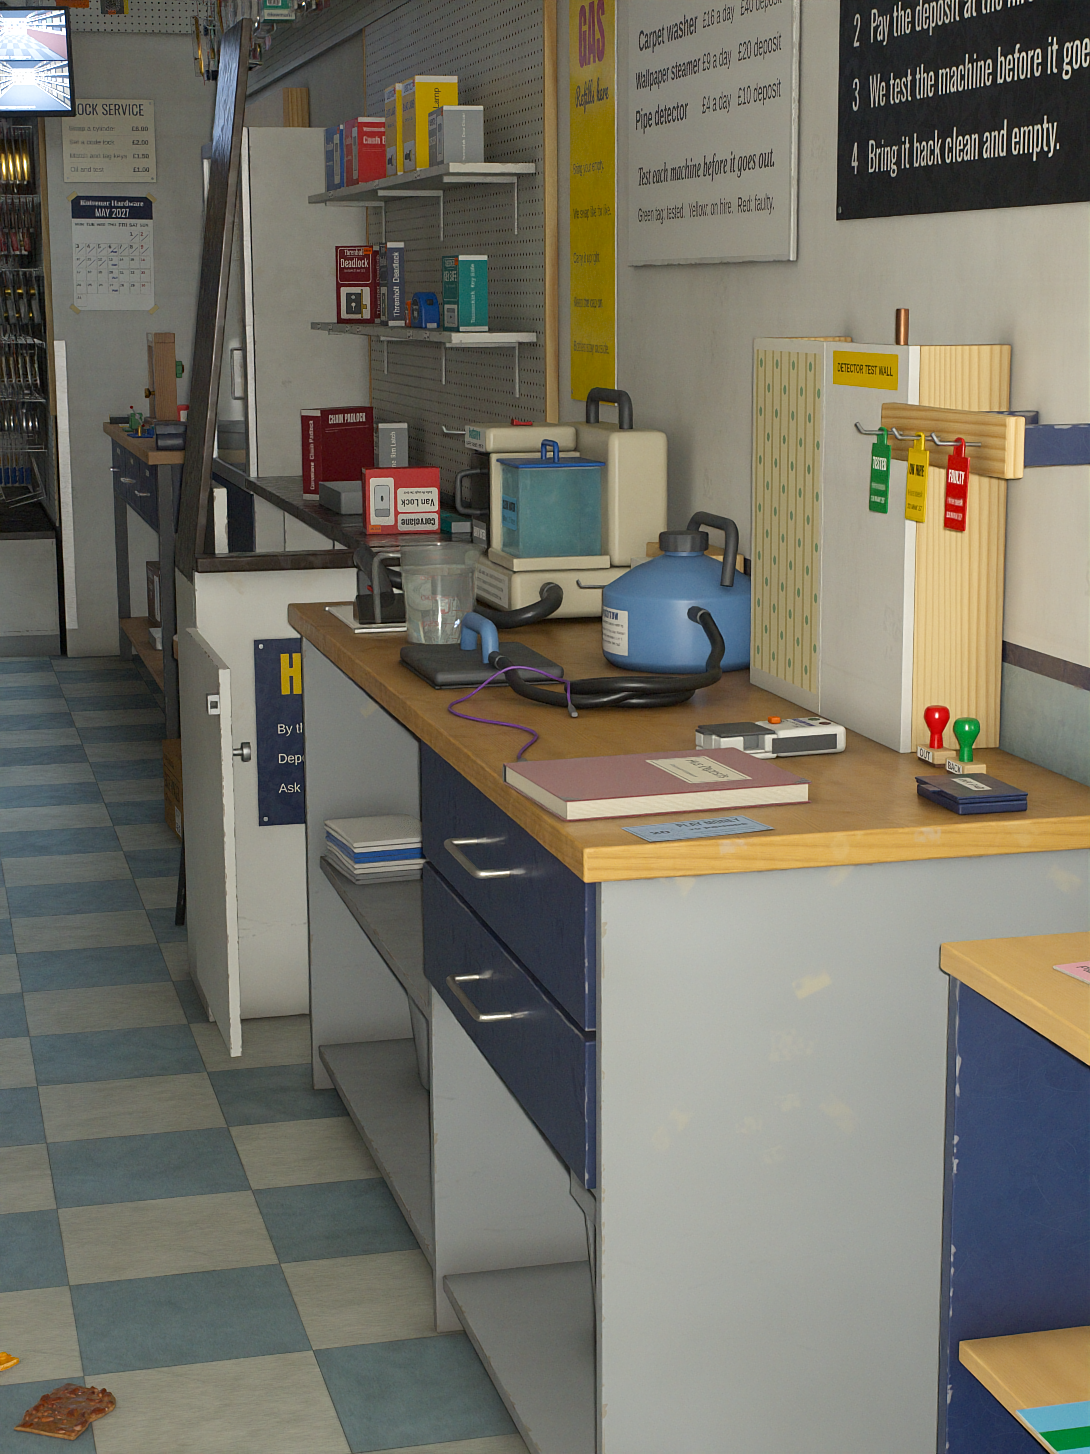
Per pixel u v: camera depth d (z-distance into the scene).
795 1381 2.476
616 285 4.207
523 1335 3.057
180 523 4.772
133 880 5.763
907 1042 2.438
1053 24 2.563
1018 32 2.644
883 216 3.036
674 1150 2.395
